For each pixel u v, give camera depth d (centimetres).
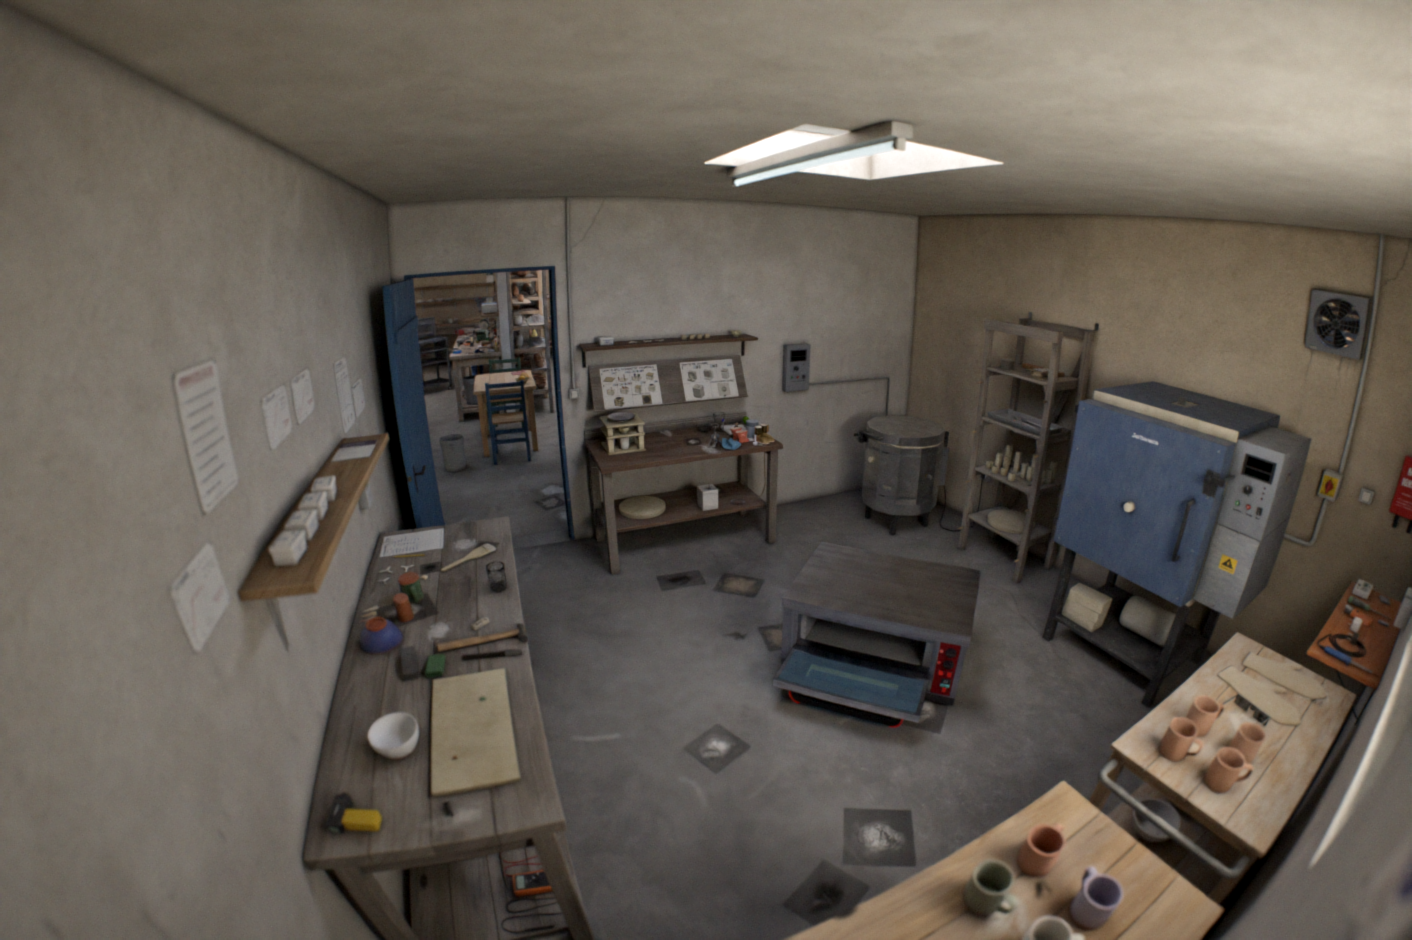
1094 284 342.0
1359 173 105.2
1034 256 383.9
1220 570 211.6
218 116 90.8
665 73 113.9
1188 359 288.0
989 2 70.3
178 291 81.4
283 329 142.3
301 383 156.4
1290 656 231.6
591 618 332.9
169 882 43.8
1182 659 253.7
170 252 77.5
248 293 116.6
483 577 214.0
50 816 28.1
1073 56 85.6
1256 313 245.9
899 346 516.4
